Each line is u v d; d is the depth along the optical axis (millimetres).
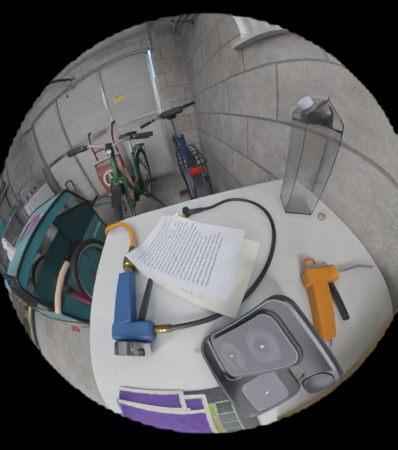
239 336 105
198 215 329
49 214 509
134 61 874
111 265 258
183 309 188
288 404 51
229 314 163
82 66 504
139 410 52
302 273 186
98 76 821
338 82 103
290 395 62
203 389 101
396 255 98
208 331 161
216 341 128
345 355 74
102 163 1440
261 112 439
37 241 391
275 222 280
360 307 118
